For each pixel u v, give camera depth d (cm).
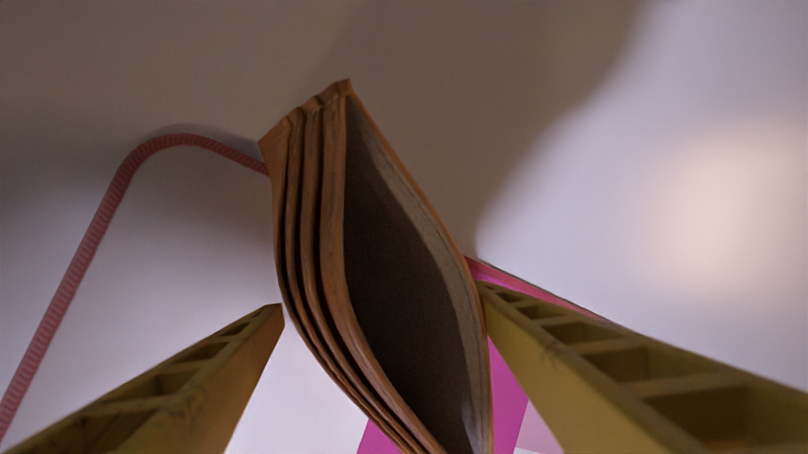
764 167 29.4
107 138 12.4
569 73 21.0
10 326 11.4
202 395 5.7
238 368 7.2
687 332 25.2
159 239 12.8
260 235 14.1
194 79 13.5
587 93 21.5
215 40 13.7
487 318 9.1
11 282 11.4
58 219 11.9
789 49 31.2
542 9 20.2
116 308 12.3
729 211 27.4
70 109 12.0
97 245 12.1
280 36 14.7
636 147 23.2
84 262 11.9
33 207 11.6
